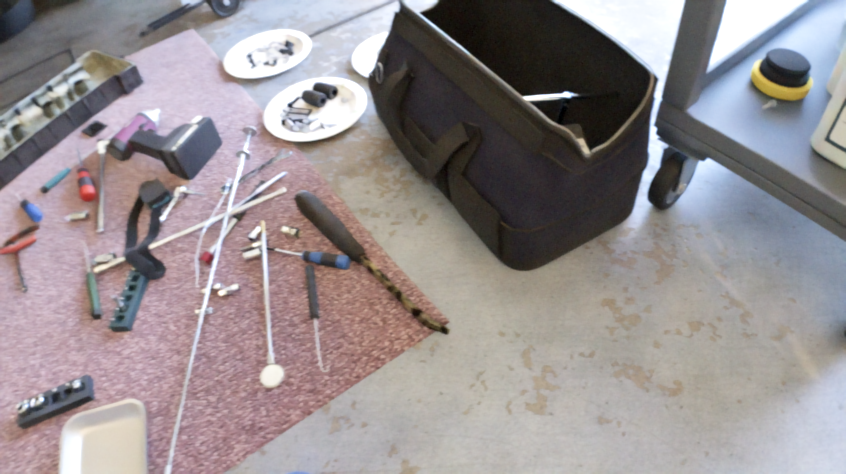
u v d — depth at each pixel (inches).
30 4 64.62
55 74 54.83
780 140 29.76
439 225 36.10
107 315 33.02
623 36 49.80
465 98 32.46
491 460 26.04
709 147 29.85
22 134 44.69
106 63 52.26
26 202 39.92
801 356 27.96
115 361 30.79
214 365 30.26
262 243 35.04
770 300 30.43
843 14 39.10
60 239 37.80
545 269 33.17
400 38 37.59
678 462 25.12
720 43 48.33
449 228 35.86
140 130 42.61
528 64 39.83
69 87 47.57
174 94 48.86
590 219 31.76
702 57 27.31
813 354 27.95
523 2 36.68
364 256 33.74
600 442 26.15
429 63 35.11
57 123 44.73
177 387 29.48
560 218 30.36
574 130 38.26
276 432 27.53
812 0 38.97
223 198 39.10
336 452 26.83
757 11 52.13
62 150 45.02
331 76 48.65
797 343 28.49
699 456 25.19
